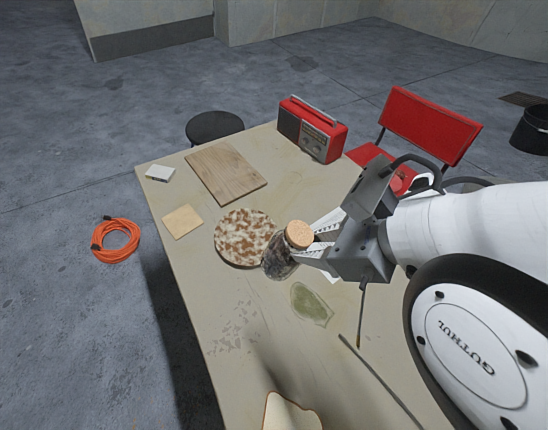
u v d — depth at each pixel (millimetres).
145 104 2988
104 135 2610
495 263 212
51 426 1275
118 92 3170
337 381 704
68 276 1665
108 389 1316
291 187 1136
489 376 187
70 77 3427
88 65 3661
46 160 2376
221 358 732
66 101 3038
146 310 1522
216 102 3008
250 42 4166
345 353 740
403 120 1543
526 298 191
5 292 1626
